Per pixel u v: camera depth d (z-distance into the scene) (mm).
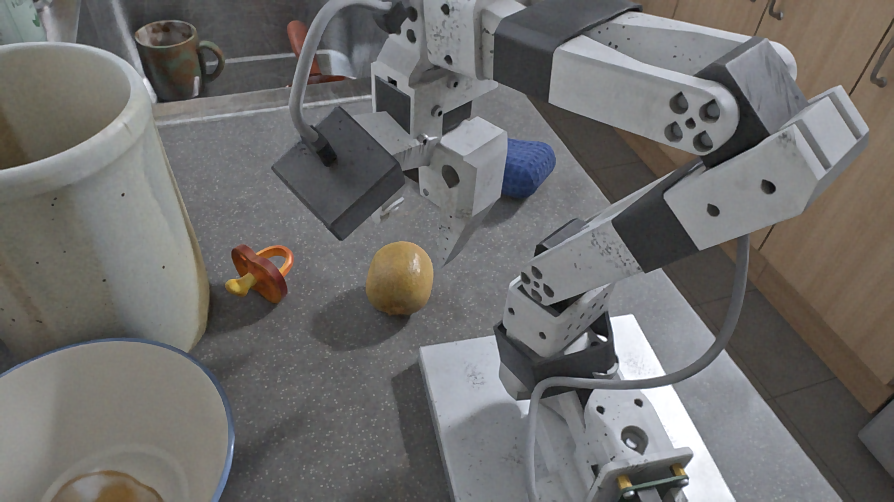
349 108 641
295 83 227
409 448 384
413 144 290
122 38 920
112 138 301
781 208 184
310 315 451
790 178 180
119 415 362
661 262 227
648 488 279
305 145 275
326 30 1029
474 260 499
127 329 365
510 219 536
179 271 381
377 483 367
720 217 201
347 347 434
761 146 181
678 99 195
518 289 311
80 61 357
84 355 346
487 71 251
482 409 385
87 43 756
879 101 1242
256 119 619
